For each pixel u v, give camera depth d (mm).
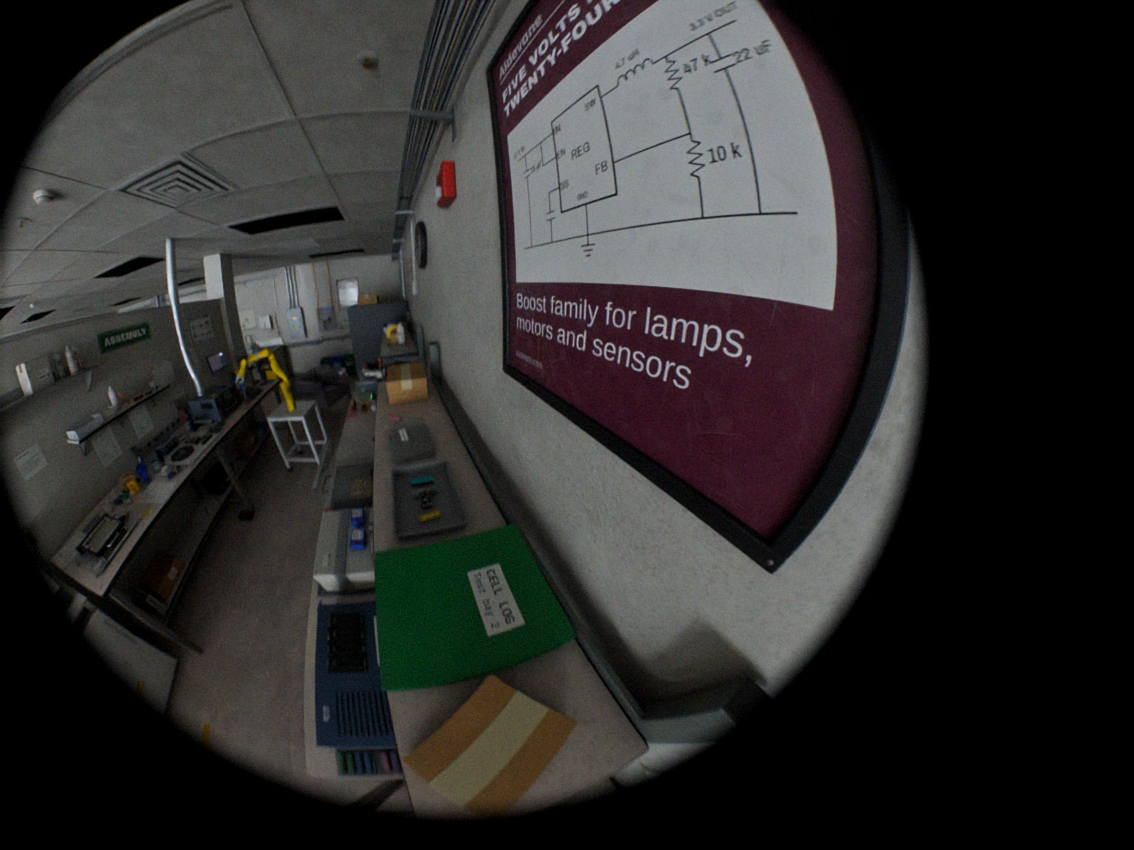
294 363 5298
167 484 830
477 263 632
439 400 1083
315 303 5135
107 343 751
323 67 425
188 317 1773
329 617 427
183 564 750
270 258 3445
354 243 3582
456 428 868
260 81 380
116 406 749
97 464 493
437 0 200
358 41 357
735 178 85
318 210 1825
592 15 104
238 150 690
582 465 312
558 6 128
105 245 685
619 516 234
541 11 155
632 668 125
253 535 1388
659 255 171
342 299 5295
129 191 458
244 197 1171
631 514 216
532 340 416
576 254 280
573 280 295
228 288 2484
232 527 1392
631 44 96
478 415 785
